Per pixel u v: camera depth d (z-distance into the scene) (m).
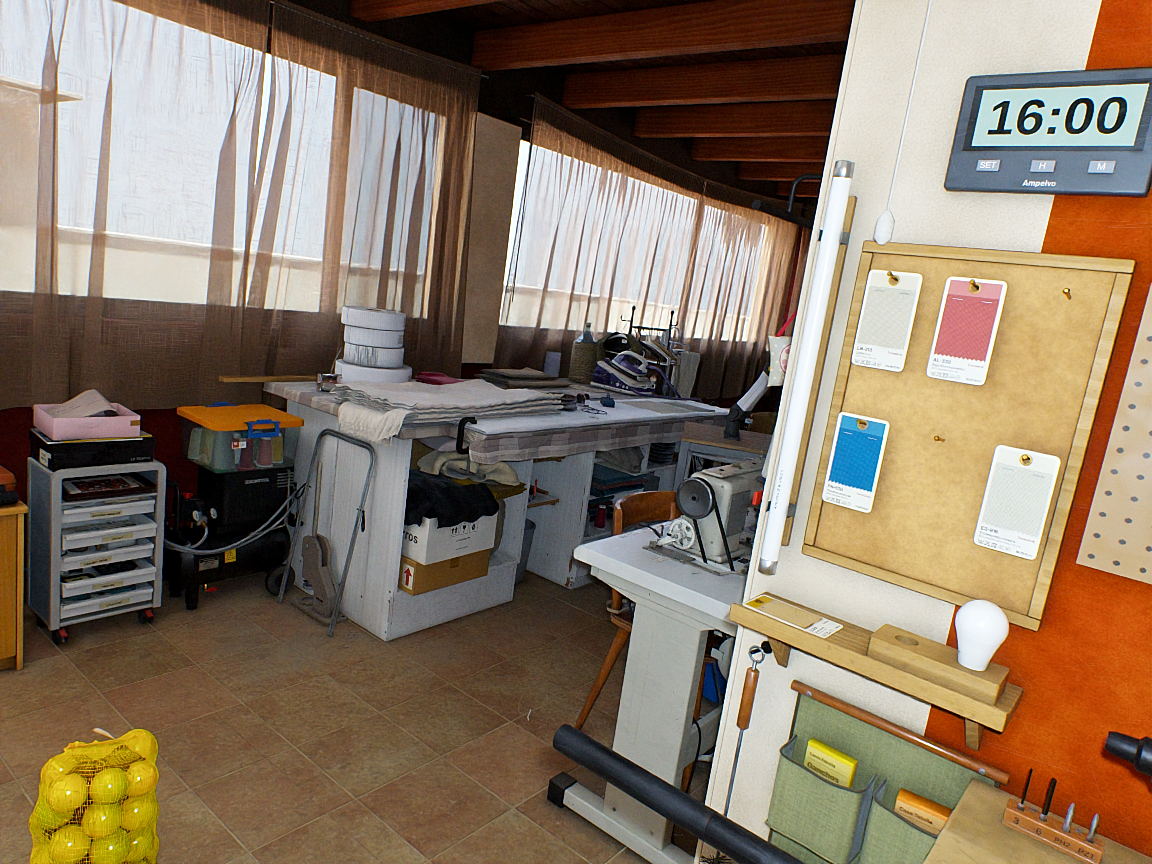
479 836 2.047
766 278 6.855
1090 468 0.943
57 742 2.182
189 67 2.902
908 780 1.095
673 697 1.943
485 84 4.046
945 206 1.028
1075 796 0.973
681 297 5.819
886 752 1.112
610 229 4.986
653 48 3.270
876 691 1.122
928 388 1.043
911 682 0.976
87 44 2.636
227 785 2.106
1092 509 0.926
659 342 5.727
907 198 1.057
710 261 6.036
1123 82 0.881
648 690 1.990
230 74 3.017
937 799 1.072
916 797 1.064
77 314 2.796
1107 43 0.908
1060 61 0.938
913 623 1.084
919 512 1.059
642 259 5.333
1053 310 0.948
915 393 1.054
